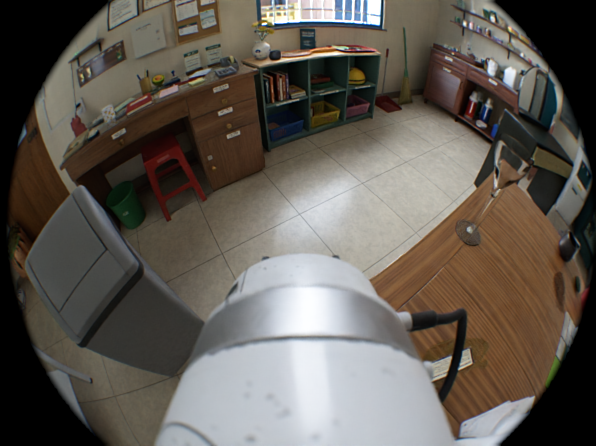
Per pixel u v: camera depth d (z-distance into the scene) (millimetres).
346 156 1806
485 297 334
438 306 337
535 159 894
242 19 1203
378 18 1692
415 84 2658
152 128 1003
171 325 726
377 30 1775
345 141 1941
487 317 310
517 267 362
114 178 1467
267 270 103
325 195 1546
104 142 858
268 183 1627
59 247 361
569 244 311
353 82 1845
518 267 362
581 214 1093
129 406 690
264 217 1443
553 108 813
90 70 767
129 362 570
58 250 358
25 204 825
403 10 1646
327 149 1865
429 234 427
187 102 1030
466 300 337
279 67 1655
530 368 213
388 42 1950
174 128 1522
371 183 1615
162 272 1209
